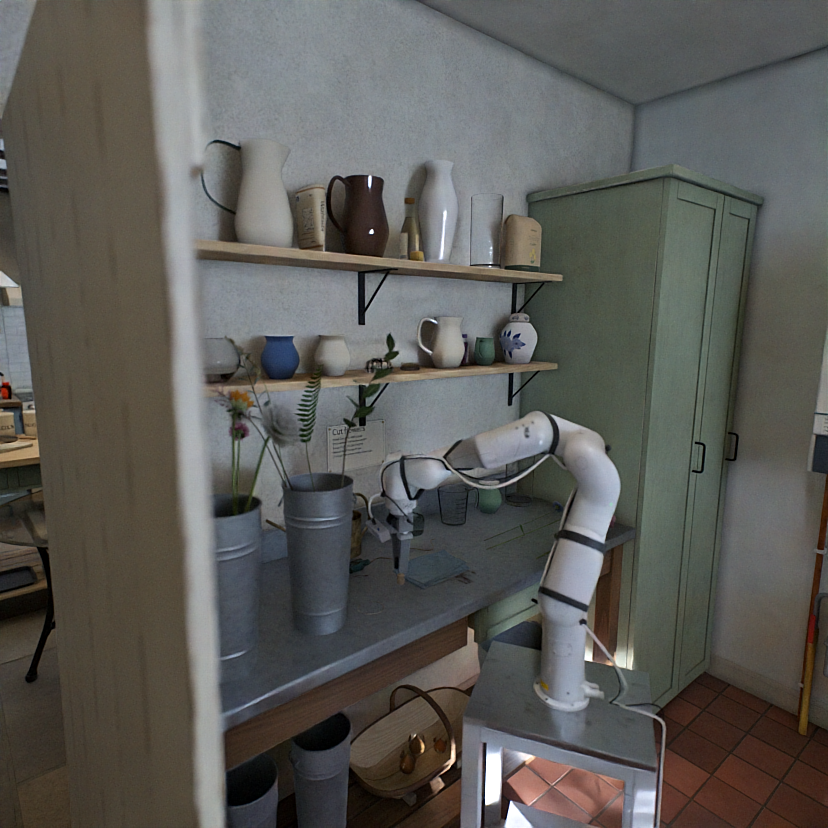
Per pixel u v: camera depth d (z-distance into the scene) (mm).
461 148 1935
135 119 433
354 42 1623
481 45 1932
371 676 1291
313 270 1631
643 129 2557
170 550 481
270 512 1645
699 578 2368
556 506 2078
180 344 427
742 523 2401
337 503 1219
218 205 1345
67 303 761
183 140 410
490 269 1817
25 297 1134
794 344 2193
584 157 2382
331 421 1739
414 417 1959
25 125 875
